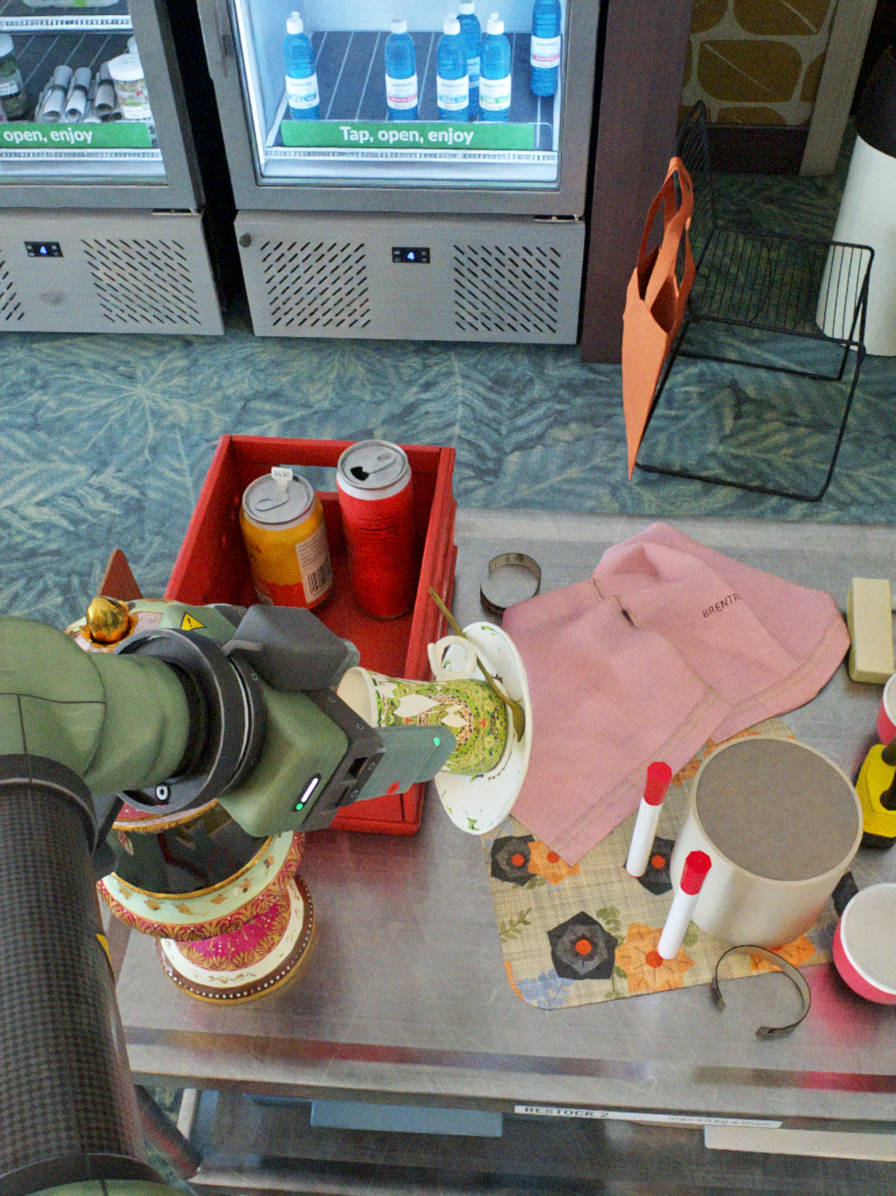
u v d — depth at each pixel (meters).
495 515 1.007
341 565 0.968
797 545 0.986
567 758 0.846
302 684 0.442
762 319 2.705
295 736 0.413
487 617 0.943
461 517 1.007
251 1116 1.012
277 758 0.416
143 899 0.617
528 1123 1.003
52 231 2.424
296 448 0.883
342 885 0.789
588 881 0.785
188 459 2.424
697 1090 0.685
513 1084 0.690
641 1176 0.972
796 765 0.725
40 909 0.264
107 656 0.386
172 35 2.142
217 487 0.858
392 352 2.649
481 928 0.766
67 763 0.322
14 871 0.273
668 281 2.186
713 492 2.325
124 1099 0.232
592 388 2.548
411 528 0.861
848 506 2.291
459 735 0.542
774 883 0.673
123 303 2.563
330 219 2.379
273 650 0.431
